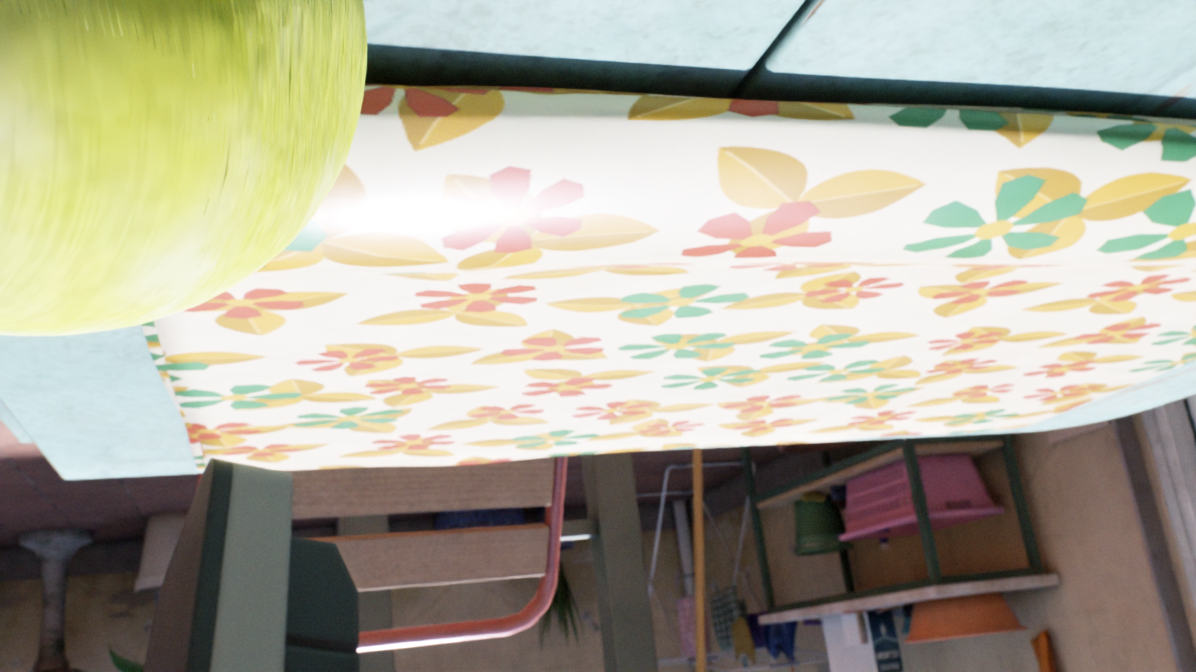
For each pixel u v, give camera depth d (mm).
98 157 119
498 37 238
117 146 120
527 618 1199
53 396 457
